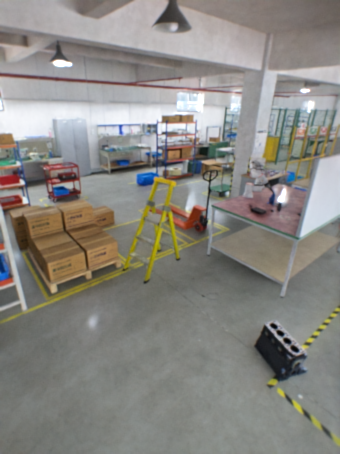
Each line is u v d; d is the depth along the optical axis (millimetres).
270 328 2441
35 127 7551
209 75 6559
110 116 8857
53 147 7990
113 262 3705
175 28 2154
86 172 8528
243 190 6094
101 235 3800
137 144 9743
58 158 7508
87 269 3519
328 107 18941
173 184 3441
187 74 7113
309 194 2686
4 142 5208
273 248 3949
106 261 3658
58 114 7819
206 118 11693
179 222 5103
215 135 12432
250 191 4111
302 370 2312
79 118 8105
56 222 3814
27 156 7643
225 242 4091
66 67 7533
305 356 2218
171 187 3446
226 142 12072
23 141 7478
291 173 9336
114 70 8423
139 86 8788
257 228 4592
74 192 6471
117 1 2630
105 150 8729
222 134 12703
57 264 3196
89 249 3428
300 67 4963
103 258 3606
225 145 12099
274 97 13987
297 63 4929
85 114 8315
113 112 8876
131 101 9154
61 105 7788
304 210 2775
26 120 7351
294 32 4843
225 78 11254
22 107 7187
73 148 8005
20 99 6462
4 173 6808
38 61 7064
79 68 7757
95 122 8603
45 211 3826
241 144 6196
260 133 5956
